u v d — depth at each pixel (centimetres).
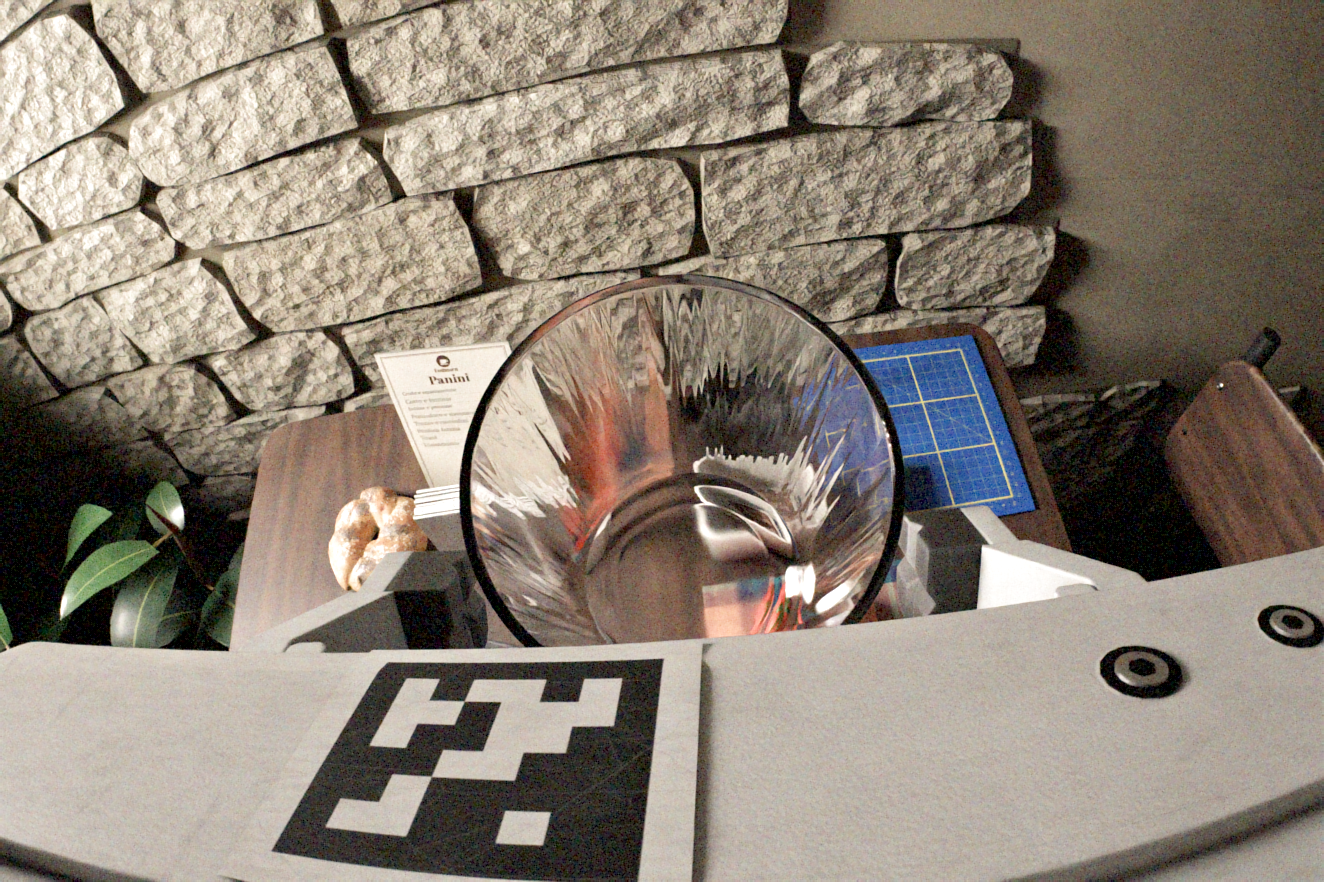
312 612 10.6
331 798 5.6
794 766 5.8
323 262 64.2
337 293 67.7
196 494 93.5
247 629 61.3
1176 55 52.1
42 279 59.2
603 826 5.3
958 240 69.3
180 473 88.3
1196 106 56.5
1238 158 61.2
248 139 52.1
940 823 5.0
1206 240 71.0
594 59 52.2
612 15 49.0
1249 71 52.4
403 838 5.2
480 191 61.0
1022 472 60.6
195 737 6.4
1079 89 56.0
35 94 43.3
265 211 58.6
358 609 10.7
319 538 65.4
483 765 6.0
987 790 5.2
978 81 54.9
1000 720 6.0
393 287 67.9
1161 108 57.0
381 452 69.6
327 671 7.5
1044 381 90.7
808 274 71.9
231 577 76.7
